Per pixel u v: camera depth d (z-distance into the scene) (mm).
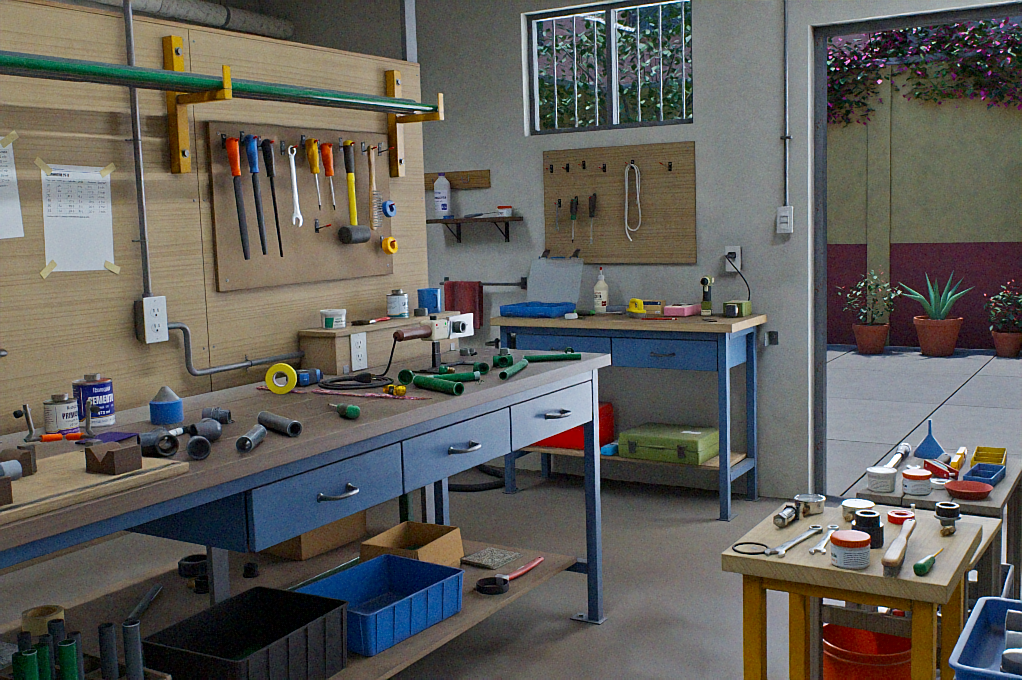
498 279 5621
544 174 5389
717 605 3657
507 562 3493
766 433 4961
